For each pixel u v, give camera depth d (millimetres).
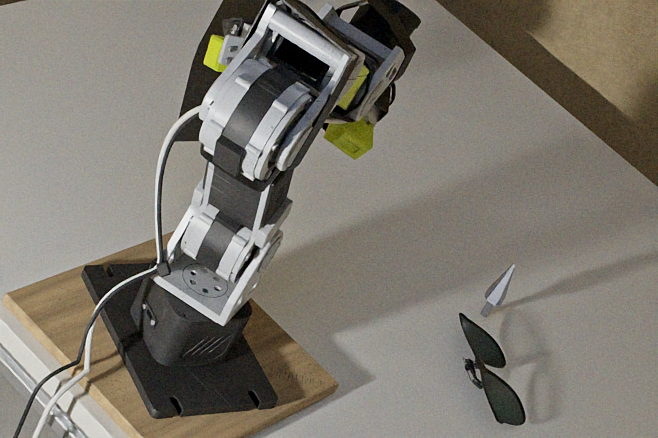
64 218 1736
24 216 1715
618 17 2348
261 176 1401
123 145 1862
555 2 2401
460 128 2151
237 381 1624
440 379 1776
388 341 1789
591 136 2261
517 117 2224
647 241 2124
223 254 1549
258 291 1768
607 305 1990
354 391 1712
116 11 2048
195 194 1541
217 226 1546
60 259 1689
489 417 1762
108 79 1941
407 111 2133
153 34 2043
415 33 2283
